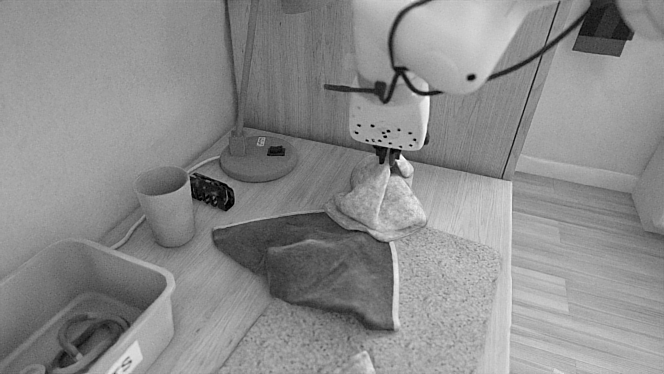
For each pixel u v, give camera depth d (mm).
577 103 1933
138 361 453
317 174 809
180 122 800
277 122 944
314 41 809
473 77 346
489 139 797
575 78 1879
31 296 496
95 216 654
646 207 1865
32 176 540
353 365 470
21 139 516
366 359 478
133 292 525
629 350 1358
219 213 708
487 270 614
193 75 806
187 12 750
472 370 487
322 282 579
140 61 671
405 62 388
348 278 578
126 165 692
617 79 1825
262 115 948
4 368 476
